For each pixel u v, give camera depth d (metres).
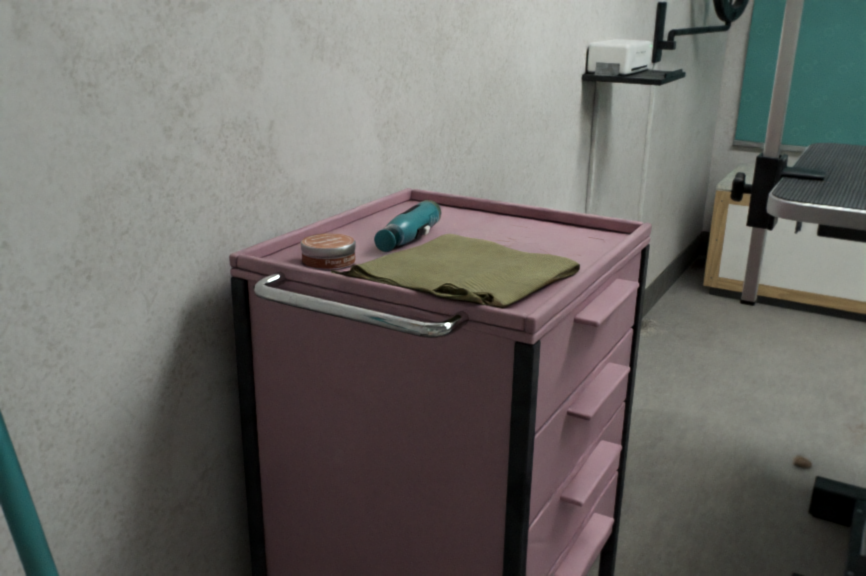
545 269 0.979
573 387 1.001
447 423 0.930
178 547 1.090
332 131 1.217
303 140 1.162
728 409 2.434
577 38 2.008
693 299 3.290
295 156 1.153
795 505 1.985
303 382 1.022
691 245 3.638
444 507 0.969
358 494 1.032
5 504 0.671
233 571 1.203
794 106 3.460
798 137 3.487
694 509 1.964
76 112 0.837
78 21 0.821
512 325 0.843
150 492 1.026
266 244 1.055
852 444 2.256
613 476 1.276
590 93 2.160
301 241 1.031
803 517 1.940
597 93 2.183
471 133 1.609
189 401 1.058
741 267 3.228
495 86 1.663
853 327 3.040
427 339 0.909
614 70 2.047
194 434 1.077
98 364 0.920
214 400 1.099
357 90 1.253
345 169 1.263
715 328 3.012
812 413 2.418
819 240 3.060
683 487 2.050
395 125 1.364
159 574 1.068
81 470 0.926
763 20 3.423
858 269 3.024
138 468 1.001
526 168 1.879
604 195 2.425
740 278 3.242
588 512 1.187
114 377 0.943
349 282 0.931
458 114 1.548
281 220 1.152
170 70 0.933
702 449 2.220
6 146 0.779
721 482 2.073
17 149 0.789
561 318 0.898
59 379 0.878
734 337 2.937
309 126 1.168
